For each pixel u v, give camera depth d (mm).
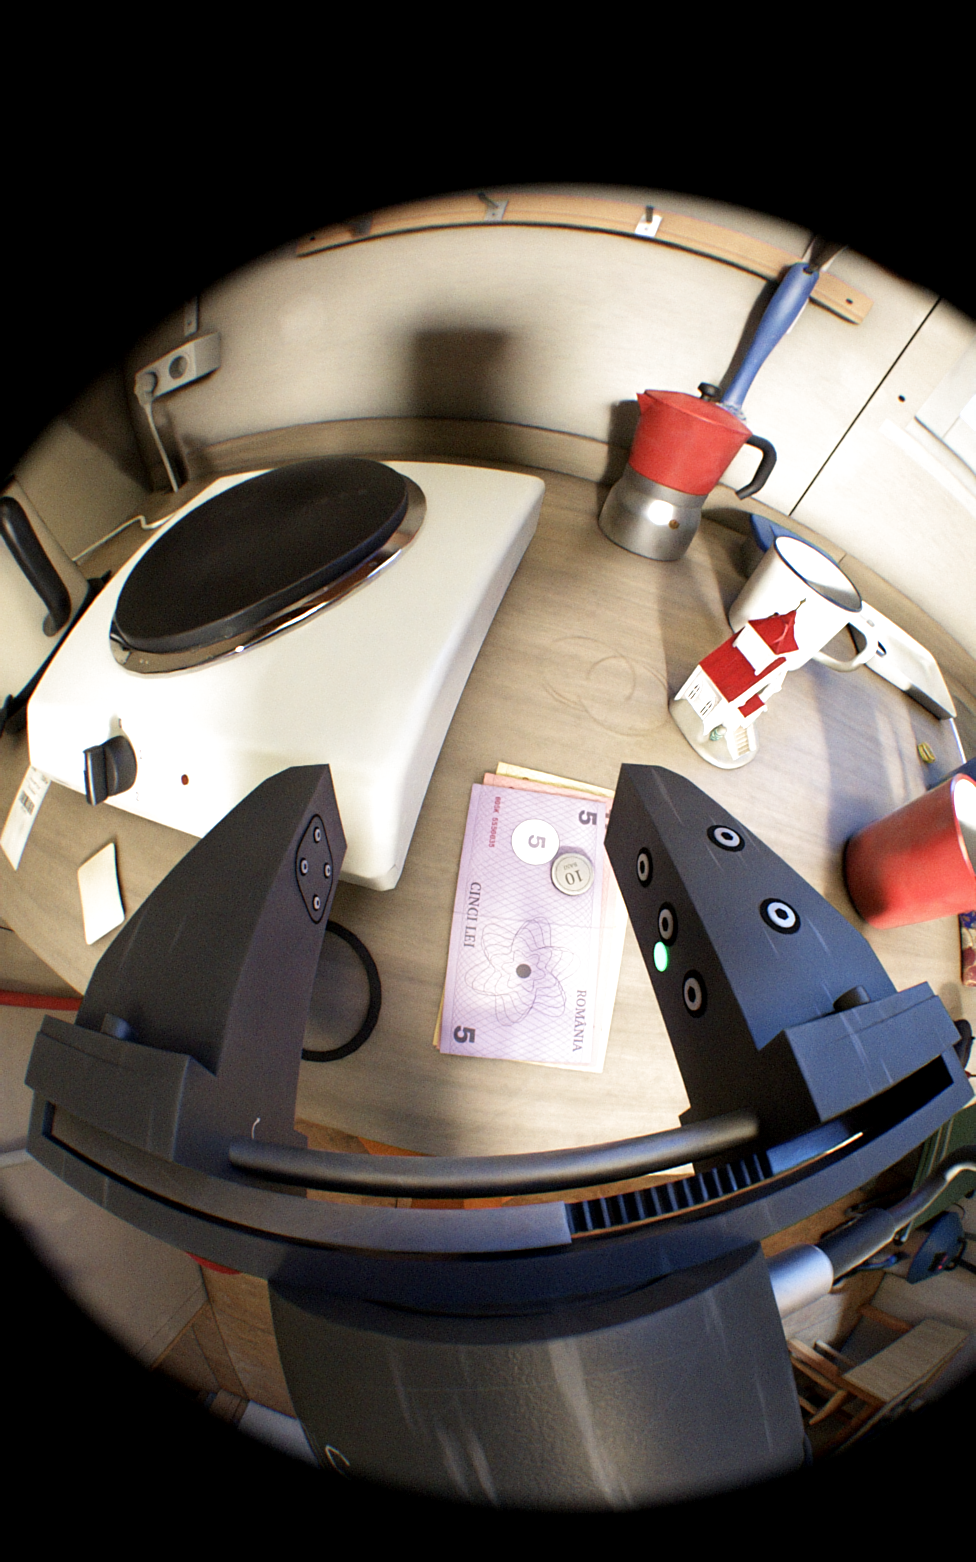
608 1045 186
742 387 187
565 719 233
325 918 83
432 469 198
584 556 286
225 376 133
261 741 125
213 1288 443
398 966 177
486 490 196
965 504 201
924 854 177
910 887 190
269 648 136
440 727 175
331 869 89
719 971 59
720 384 208
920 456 183
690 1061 65
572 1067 179
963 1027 214
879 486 249
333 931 173
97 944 134
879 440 195
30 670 116
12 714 121
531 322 165
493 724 222
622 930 203
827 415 198
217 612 120
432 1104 161
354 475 164
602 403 260
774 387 191
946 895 169
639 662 258
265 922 55
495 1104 167
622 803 100
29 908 116
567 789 217
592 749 230
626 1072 183
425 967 180
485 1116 165
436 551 169
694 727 239
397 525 163
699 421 171
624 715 242
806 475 279
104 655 115
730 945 61
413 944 182
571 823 212
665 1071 187
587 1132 171
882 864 209
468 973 181
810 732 277
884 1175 1020
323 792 83
